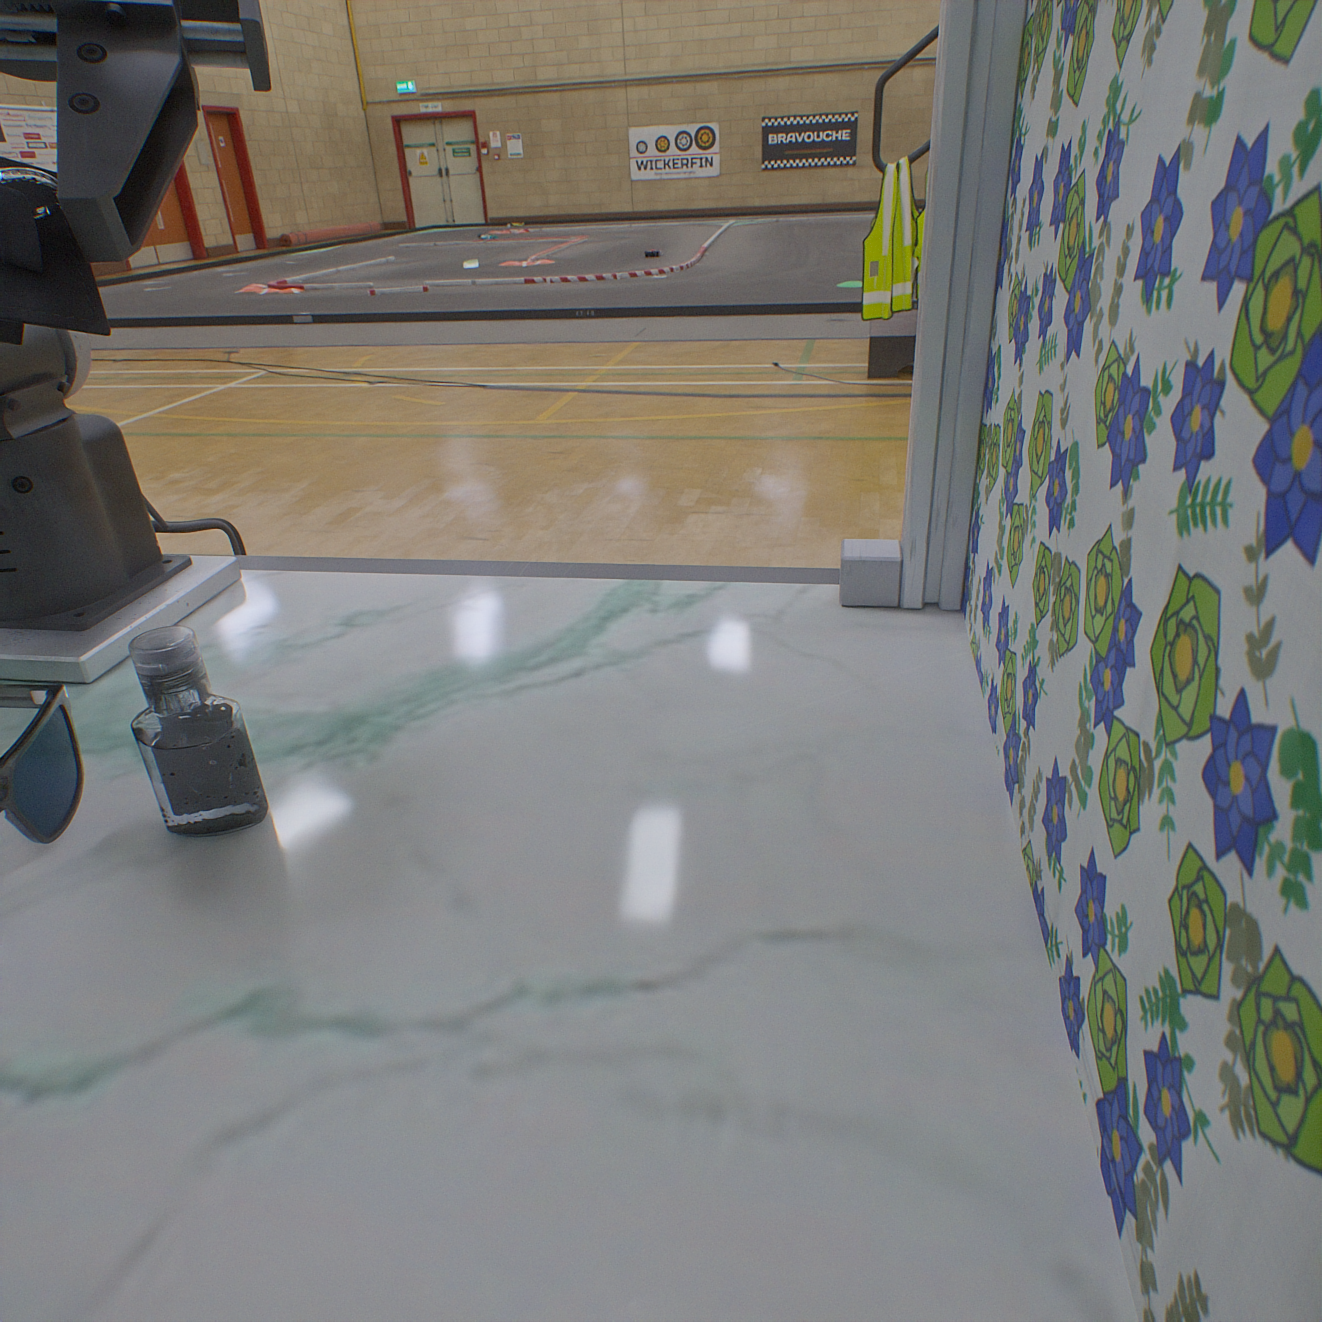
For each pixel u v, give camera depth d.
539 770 0.363
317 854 0.324
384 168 20.058
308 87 17.659
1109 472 0.226
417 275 10.879
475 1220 0.208
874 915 0.285
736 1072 0.239
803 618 0.471
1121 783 0.207
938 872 0.301
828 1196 0.209
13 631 0.467
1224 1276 0.147
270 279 11.310
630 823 0.331
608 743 0.377
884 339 4.712
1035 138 0.331
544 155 19.318
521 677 0.430
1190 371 0.176
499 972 0.272
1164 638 0.184
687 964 0.271
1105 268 0.236
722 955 0.274
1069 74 0.283
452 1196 0.213
